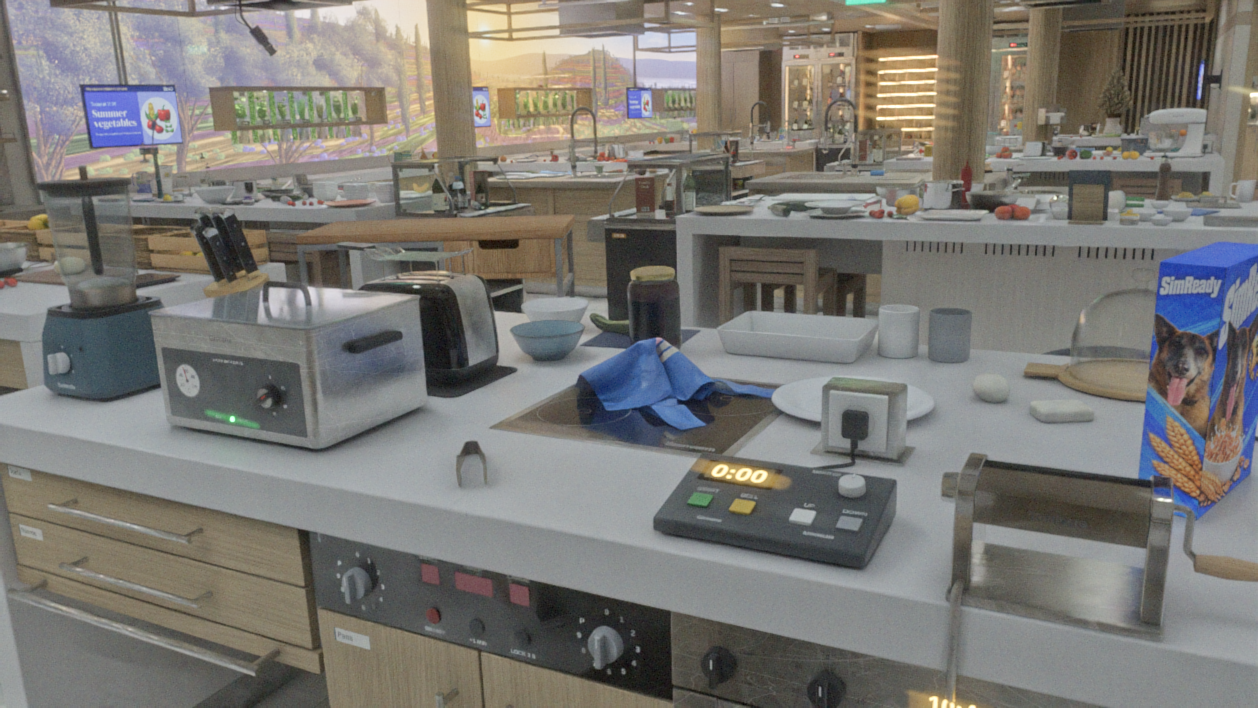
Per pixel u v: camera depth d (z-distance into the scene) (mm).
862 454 1435
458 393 1824
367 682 1507
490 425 1645
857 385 1433
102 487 1706
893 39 15855
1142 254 4055
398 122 9977
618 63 13965
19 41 6583
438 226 3982
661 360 1760
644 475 1400
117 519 1647
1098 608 975
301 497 1434
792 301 5406
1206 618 974
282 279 3554
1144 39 12978
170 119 7342
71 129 6953
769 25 12281
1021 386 1768
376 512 1370
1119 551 1122
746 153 11054
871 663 1085
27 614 1928
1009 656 1001
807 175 7329
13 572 1896
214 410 1607
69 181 1809
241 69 8204
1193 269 1143
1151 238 3765
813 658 1117
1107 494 961
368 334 1586
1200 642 932
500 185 7743
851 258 4873
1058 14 10112
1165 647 930
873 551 1118
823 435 1456
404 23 9930
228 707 2400
